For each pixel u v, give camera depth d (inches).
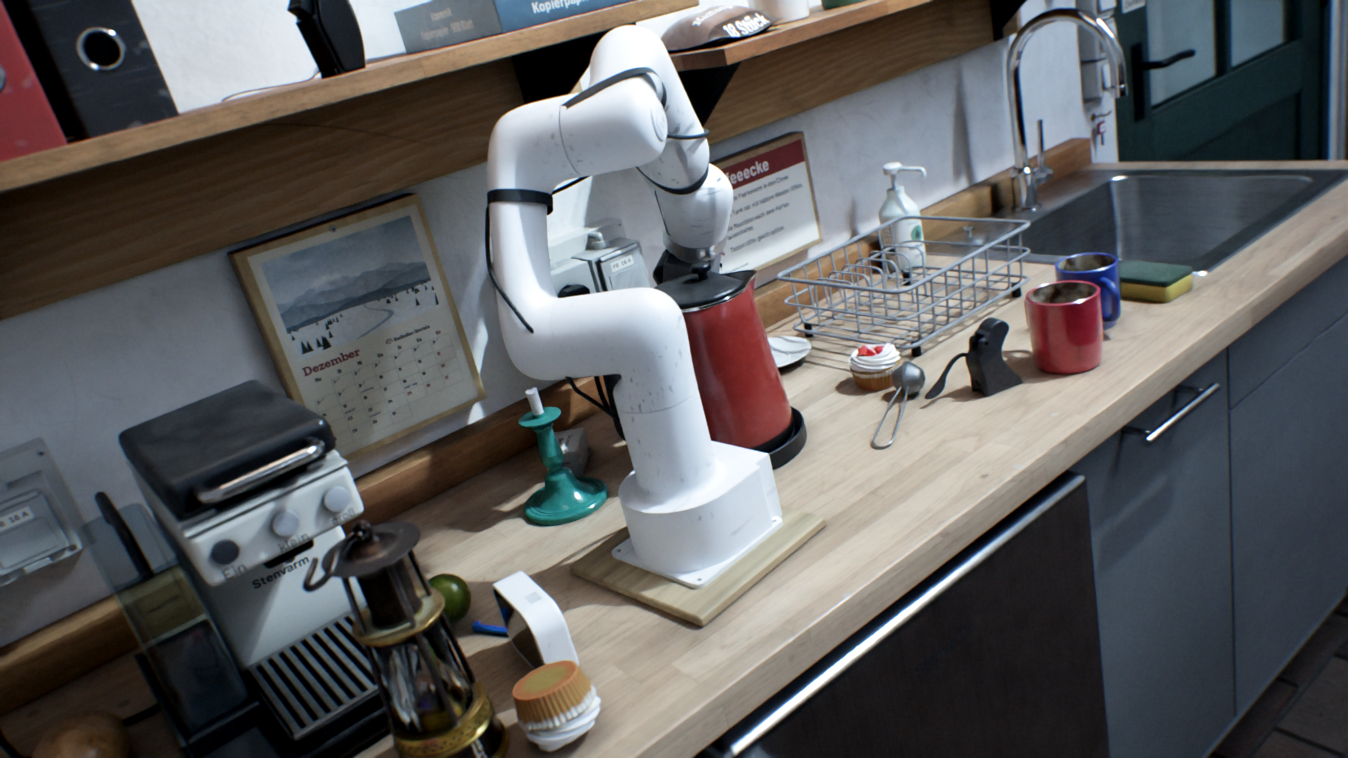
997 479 39.92
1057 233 71.93
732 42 49.32
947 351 52.63
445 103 47.79
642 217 57.28
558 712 30.30
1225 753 67.42
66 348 41.13
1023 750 44.23
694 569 37.63
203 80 42.44
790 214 62.42
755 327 44.19
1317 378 60.97
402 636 28.73
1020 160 70.92
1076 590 44.57
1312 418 61.61
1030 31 66.30
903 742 38.56
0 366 39.86
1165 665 55.16
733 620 35.30
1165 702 56.00
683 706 31.75
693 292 43.41
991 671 41.49
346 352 46.93
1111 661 51.21
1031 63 76.49
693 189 43.88
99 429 42.39
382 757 32.78
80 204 39.51
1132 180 74.53
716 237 46.14
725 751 33.09
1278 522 61.26
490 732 31.13
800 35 50.02
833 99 63.05
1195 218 71.95
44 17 29.28
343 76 34.30
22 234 38.53
